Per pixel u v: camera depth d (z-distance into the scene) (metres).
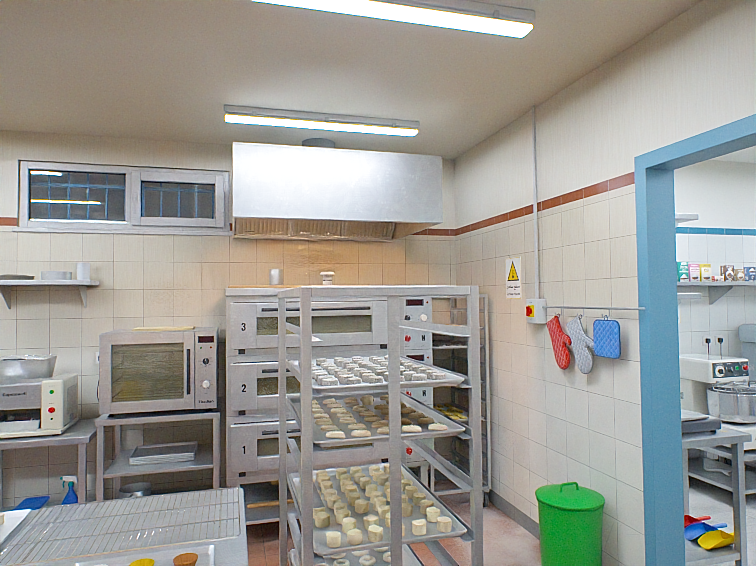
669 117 2.298
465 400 4.311
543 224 3.227
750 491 3.706
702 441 2.602
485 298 3.818
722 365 3.976
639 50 2.465
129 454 3.604
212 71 2.739
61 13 2.174
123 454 3.606
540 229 3.259
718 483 3.848
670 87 2.292
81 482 3.198
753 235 4.741
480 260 4.044
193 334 3.333
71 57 2.564
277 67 2.701
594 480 2.781
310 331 1.249
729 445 3.805
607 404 2.683
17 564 1.297
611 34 2.403
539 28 2.341
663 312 2.426
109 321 3.754
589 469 2.819
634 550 2.506
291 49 2.509
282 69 2.725
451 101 3.195
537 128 3.287
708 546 2.747
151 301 3.833
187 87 2.939
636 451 2.491
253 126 3.609
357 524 1.446
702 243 4.582
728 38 2.025
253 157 2.984
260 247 4.055
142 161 3.848
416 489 1.629
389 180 3.198
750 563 2.965
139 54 2.542
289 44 2.460
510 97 3.143
